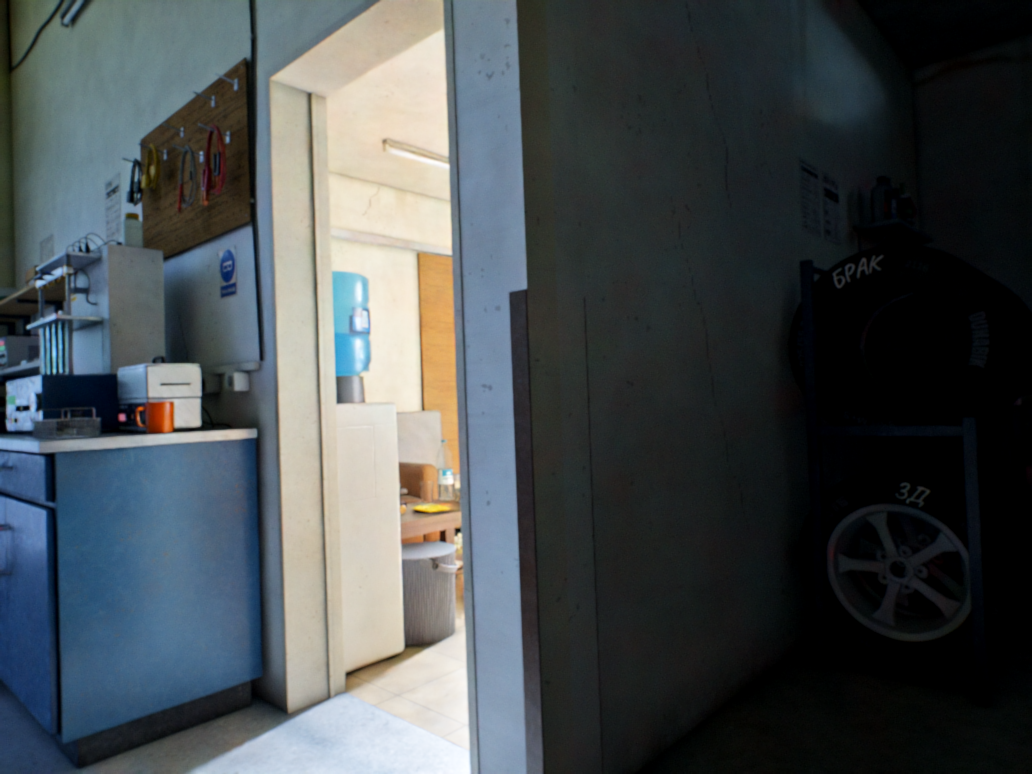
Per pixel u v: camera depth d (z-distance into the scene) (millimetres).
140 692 1966
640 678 1782
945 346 2584
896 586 2262
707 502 2085
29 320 4210
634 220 1850
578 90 1687
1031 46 3823
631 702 1748
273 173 2192
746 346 2332
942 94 4117
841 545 2387
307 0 2041
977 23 3706
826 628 2342
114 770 1854
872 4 3483
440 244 5210
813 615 2679
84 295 2568
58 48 3827
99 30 3343
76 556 1864
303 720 2107
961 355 2107
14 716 2209
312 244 2285
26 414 2368
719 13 2283
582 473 1572
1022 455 2761
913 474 2220
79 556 1869
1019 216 3868
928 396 2172
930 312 2631
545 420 1484
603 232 1741
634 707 1757
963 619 2110
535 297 1476
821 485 2361
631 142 1854
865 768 1730
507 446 1500
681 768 1761
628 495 1775
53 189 3925
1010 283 3899
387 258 4840
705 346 2117
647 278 1886
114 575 1930
